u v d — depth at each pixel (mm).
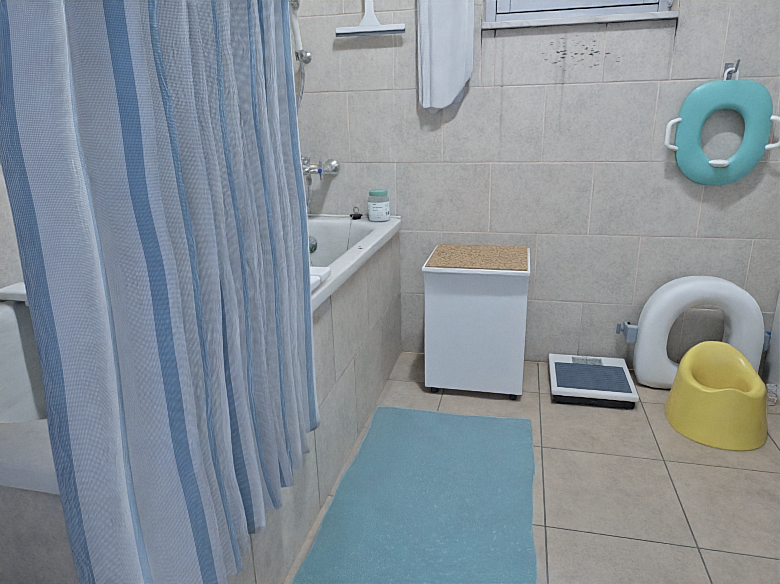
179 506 711
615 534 1271
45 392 574
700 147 1755
